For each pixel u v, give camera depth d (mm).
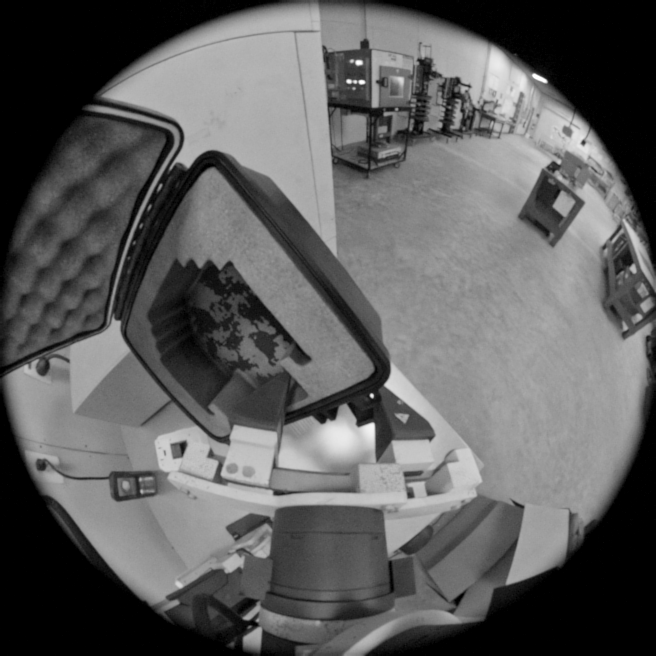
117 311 149
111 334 278
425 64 1758
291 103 428
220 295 185
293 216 125
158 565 300
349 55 1165
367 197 2335
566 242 1995
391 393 146
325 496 74
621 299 1191
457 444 347
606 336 1312
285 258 105
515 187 2627
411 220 2109
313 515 69
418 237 1986
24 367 246
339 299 106
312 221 869
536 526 387
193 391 188
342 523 66
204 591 96
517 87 2976
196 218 103
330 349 123
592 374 1185
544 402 1195
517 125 5170
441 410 1297
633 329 1039
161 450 342
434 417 376
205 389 200
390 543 276
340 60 1258
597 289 1603
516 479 991
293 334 124
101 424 530
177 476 77
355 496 75
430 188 2428
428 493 102
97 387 241
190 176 90
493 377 1348
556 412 1136
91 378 243
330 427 385
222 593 105
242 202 95
